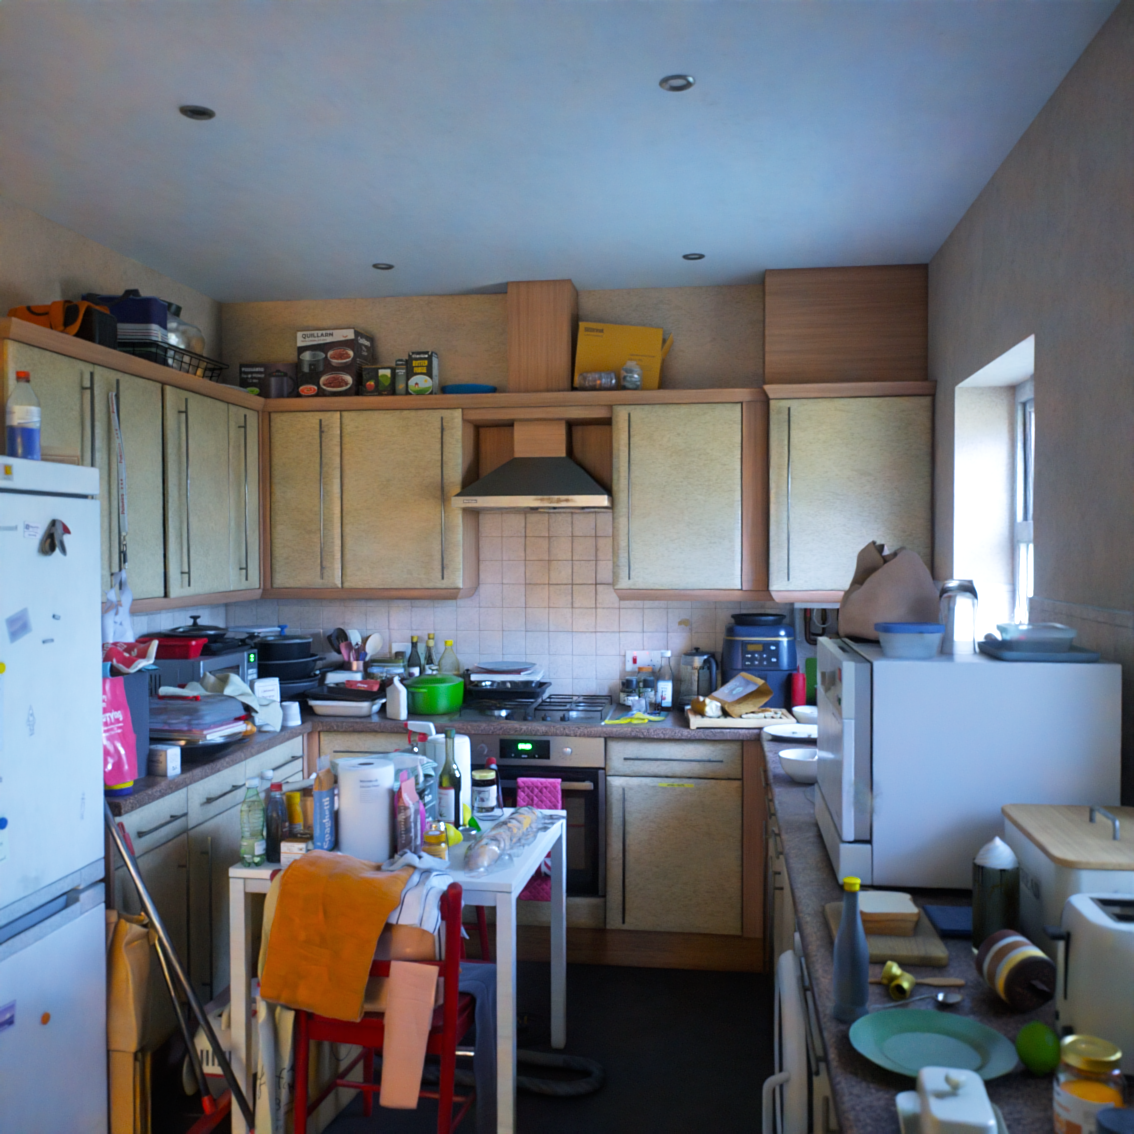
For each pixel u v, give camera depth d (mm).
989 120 2753
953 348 3695
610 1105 3062
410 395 4327
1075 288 2422
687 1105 3061
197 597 3916
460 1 2146
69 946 2575
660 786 3988
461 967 2897
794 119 2743
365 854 2801
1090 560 2322
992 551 3659
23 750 2404
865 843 2083
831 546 4059
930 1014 1490
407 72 2466
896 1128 1233
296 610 4767
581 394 4234
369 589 4402
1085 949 1356
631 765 4001
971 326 3429
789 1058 2146
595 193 3315
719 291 4489
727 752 3952
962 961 1727
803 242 3855
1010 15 2208
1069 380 2463
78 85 2531
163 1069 3197
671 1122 2971
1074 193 2429
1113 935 1333
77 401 3170
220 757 3418
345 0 2141
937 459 3966
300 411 4440
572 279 4382
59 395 3084
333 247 3905
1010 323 2966
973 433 3659
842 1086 1329
